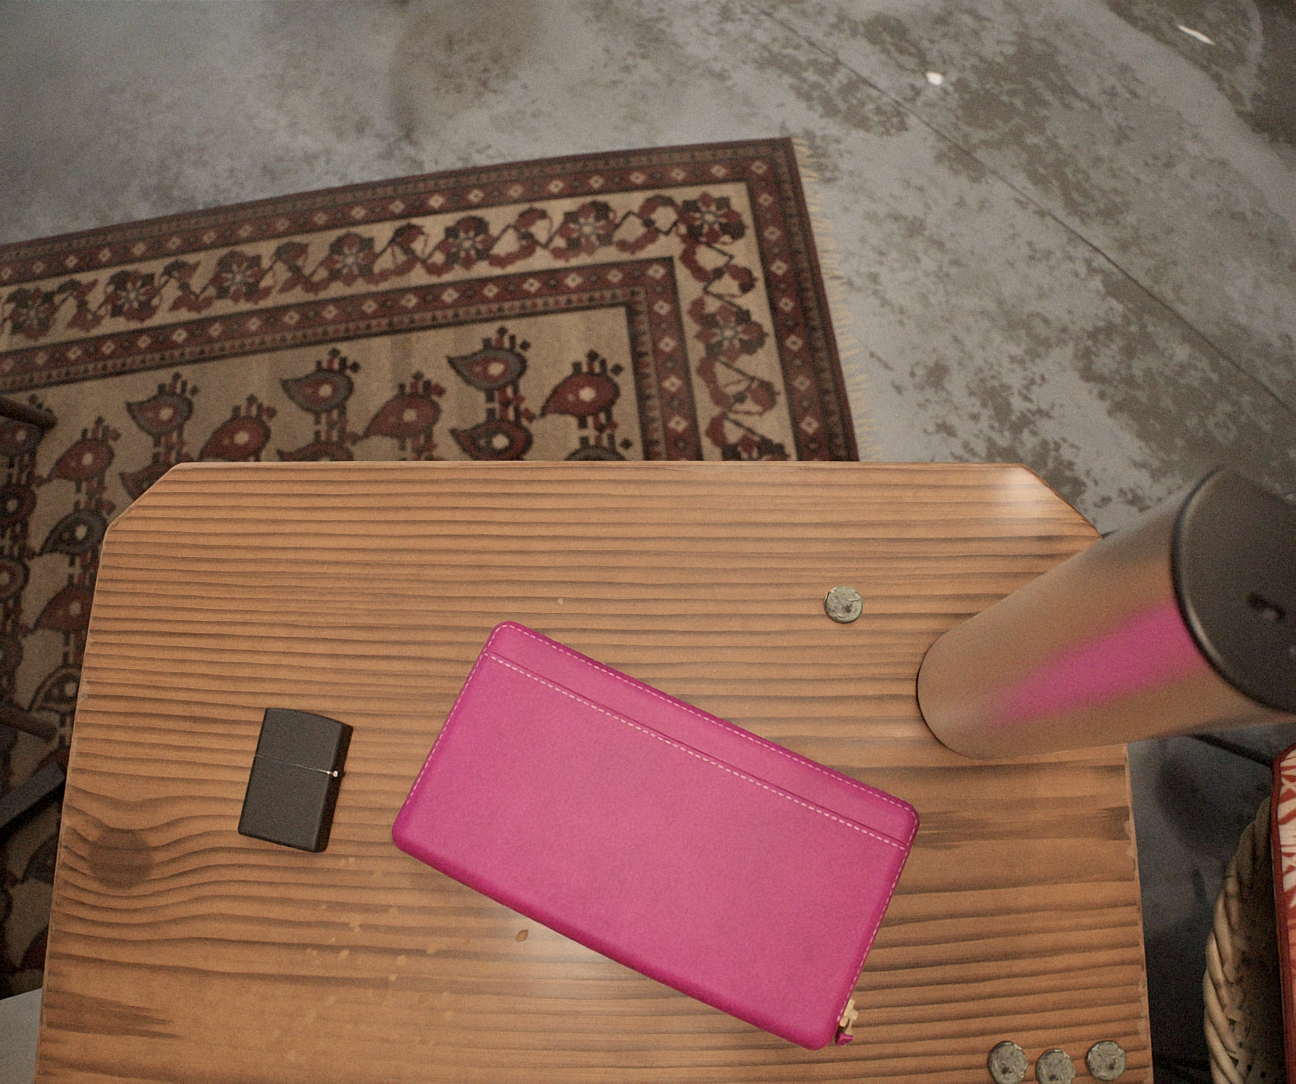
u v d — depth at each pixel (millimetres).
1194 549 176
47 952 337
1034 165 1291
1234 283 1227
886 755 366
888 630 383
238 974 336
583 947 342
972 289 1218
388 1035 329
